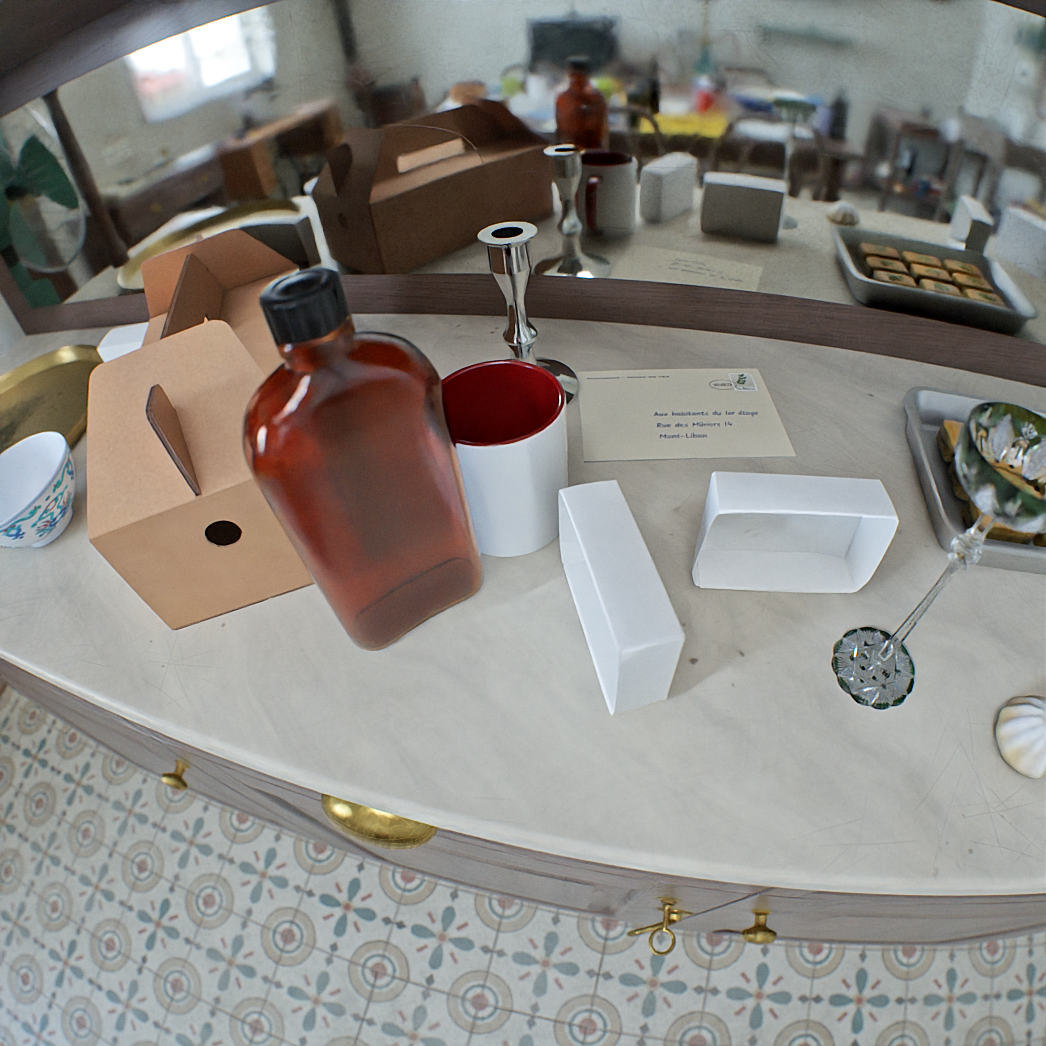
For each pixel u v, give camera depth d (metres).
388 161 0.466
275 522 0.326
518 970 0.909
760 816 0.258
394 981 0.904
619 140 0.412
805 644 0.316
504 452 0.308
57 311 0.698
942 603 0.321
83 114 0.452
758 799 0.263
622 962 0.903
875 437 0.422
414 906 0.999
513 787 0.281
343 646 0.343
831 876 0.233
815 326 0.494
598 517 0.296
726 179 0.415
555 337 0.542
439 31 0.368
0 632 0.368
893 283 0.435
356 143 0.457
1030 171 0.318
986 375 0.469
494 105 0.411
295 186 0.500
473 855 0.481
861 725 0.280
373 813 0.358
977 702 0.276
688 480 0.407
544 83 0.389
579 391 0.480
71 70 0.413
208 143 0.472
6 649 0.357
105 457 0.280
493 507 0.340
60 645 0.356
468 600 0.358
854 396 0.456
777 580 0.344
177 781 0.570
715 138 0.391
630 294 0.523
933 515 0.355
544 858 0.398
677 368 0.495
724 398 0.461
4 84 0.421
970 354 0.459
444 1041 0.828
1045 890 0.210
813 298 0.472
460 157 0.452
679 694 0.306
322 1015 0.859
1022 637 0.296
